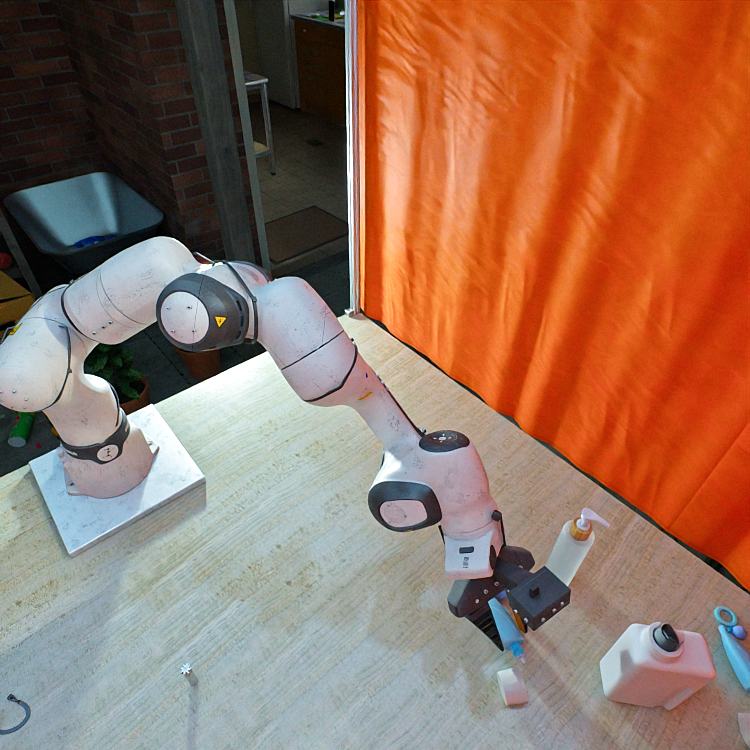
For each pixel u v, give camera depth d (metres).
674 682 0.705
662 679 0.705
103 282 0.736
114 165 3.050
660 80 0.687
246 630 0.860
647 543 0.983
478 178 0.981
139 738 0.749
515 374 1.139
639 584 0.924
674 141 0.711
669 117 0.702
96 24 2.304
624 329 0.892
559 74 0.790
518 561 0.797
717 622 0.877
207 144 1.761
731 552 0.926
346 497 1.053
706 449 0.870
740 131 0.642
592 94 0.762
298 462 1.117
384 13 0.994
